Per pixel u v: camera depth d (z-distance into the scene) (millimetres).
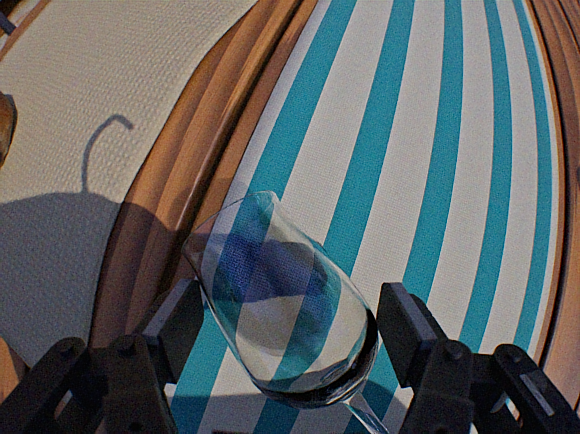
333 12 184
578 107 181
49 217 148
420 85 171
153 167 158
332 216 152
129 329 138
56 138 160
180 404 129
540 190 158
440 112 168
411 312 82
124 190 151
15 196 151
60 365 51
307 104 165
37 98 168
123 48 176
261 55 177
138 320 140
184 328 88
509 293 143
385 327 97
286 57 175
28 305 135
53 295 137
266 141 160
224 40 178
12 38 191
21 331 130
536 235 151
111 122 161
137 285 144
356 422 129
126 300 142
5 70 176
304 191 154
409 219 152
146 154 157
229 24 176
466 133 165
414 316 80
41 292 137
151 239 149
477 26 190
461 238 151
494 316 141
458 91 172
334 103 166
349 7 186
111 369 54
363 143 161
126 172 153
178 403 129
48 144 159
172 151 160
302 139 160
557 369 132
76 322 135
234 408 130
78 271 141
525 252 149
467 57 180
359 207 153
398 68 174
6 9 1238
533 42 193
